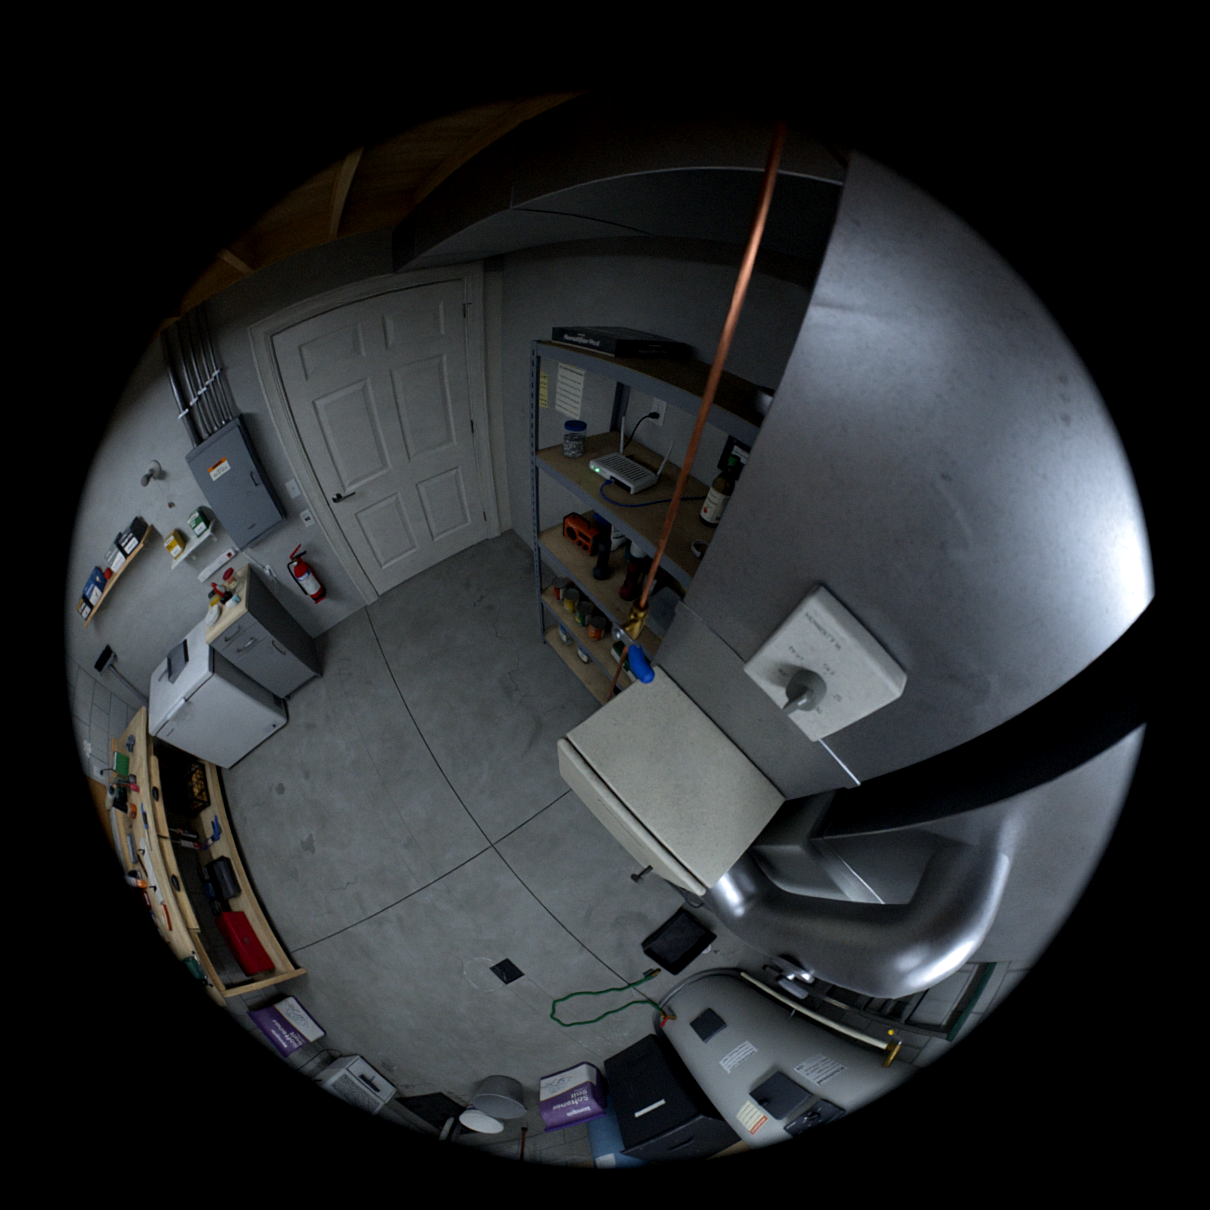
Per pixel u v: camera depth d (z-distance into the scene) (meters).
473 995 0.897
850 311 0.094
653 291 0.718
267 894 0.820
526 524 2.475
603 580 1.317
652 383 0.567
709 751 0.421
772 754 0.375
